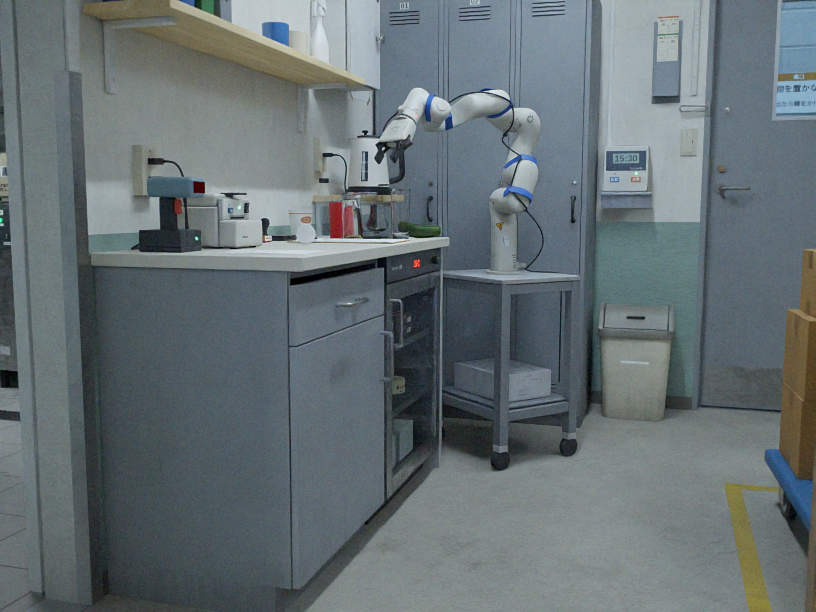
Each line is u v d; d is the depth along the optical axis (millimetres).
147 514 1948
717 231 3812
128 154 2026
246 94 2572
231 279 1816
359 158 3132
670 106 3732
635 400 3651
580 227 3434
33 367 1933
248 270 1802
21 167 1874
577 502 2644
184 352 1870
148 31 2034
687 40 3681
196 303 1847
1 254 4141
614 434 3435
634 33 3741
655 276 3832
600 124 3827
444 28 3499
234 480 1870
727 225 3797
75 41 1820
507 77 3447
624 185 3701
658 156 3770
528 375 3062
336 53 2983
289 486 1832
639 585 2065
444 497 2685
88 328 1896
